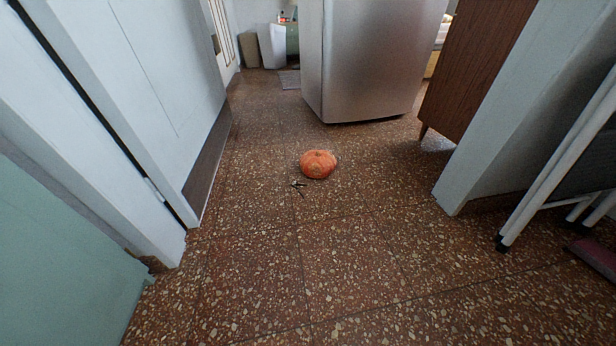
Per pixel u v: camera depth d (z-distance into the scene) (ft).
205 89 3.102
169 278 1.870
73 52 1.116
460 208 2.297
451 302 1.673
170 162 1.879
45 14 1.002
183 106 2.291
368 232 2.234
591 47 1.241
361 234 2.215
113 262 1.384
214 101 3.480
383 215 2.420
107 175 1.308
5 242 0.866
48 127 1.004
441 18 3.534
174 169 1.932
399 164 3.243
